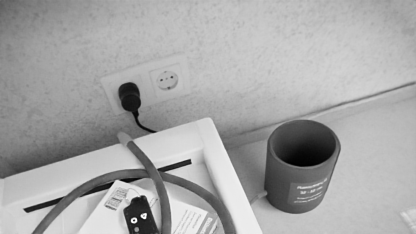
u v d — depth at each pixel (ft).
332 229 1.968
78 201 1.649
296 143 2.018
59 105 1.926
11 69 1.698
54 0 1.493
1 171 2.073
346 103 2.438
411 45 2.143
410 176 2.075
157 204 1.432
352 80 2.272
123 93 1.858
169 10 1.638
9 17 1.508
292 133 1.947
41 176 1.632
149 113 2.115
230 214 1.345
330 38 1.969
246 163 2.338
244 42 1.866
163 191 1.413
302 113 2.421
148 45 1.757
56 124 2.026
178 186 1.599
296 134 1.955
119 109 2.008
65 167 1.638
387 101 2.384
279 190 1.924
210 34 1.784
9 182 1.645
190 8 1.653
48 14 1.533
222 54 1.896
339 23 1.903
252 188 2.216
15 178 1.653
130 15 1.617
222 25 1.759
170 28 1.711
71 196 1.548
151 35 1.718
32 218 1.637
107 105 1.998
